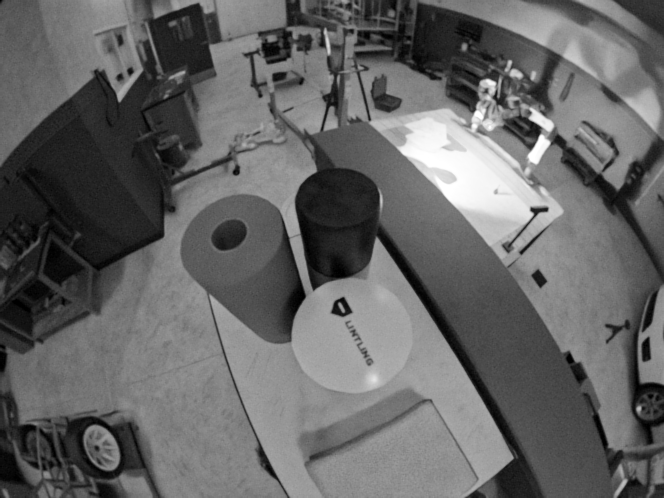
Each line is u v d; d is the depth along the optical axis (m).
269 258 0.243
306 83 4.142
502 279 0.506
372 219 0.246
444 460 0.287
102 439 0.937
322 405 0.402
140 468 1.042
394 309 0.265
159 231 2.163
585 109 2.442
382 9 5.411
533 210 0.881
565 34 1.908
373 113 3.420
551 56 2.470
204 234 0.260
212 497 1.049
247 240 0.254
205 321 1.801
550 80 2.763
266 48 3.334
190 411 1.412
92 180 1.374
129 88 1.898
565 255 2.079
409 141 1.639
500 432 0.348
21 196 0.924
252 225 0.265
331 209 0.251
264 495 1.110
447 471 0.275
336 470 0.290
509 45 3.117
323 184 0.270
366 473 0.286
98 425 0.961
